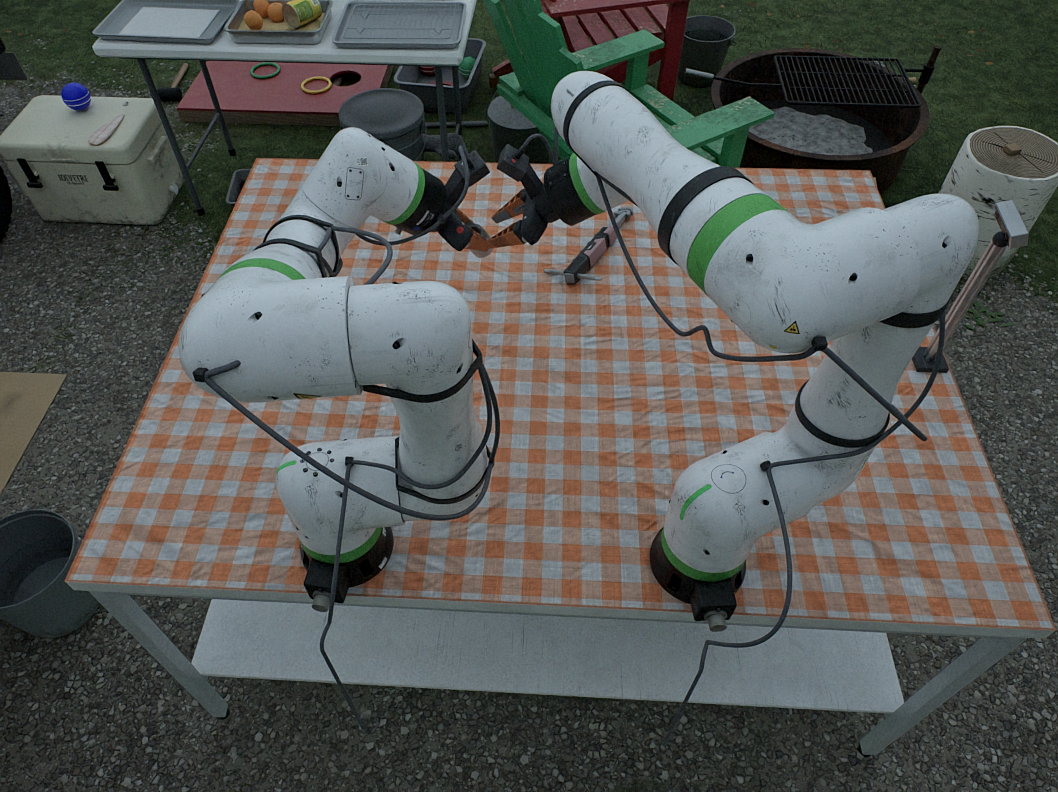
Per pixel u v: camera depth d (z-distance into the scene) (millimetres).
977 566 1266
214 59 2528
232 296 760
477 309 1666
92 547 1316
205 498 1375
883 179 3065
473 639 1761
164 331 2719
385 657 1738
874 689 1675
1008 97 3590
